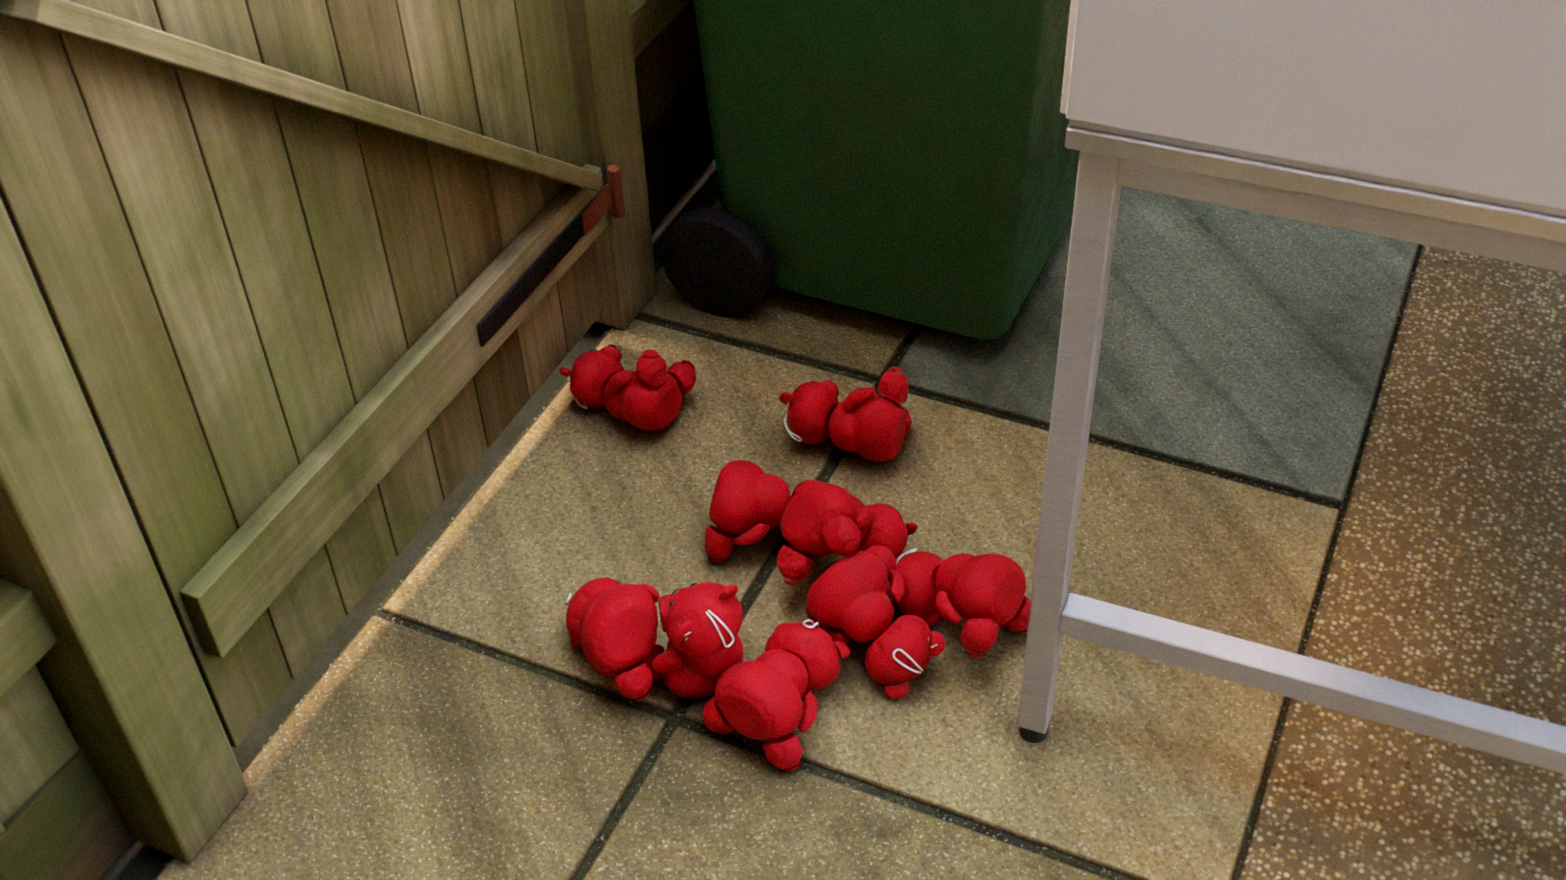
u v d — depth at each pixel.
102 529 1.446
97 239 1.369
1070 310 1.386
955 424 2.157
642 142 2.379
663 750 1.790
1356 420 2.138
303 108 1.568
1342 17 1.118
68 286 1.354
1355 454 2.093
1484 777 1.732
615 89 2.100
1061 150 2.195
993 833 1.707
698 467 2.112
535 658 1.890
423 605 1.954
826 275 2.251
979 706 1.821
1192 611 1.911
